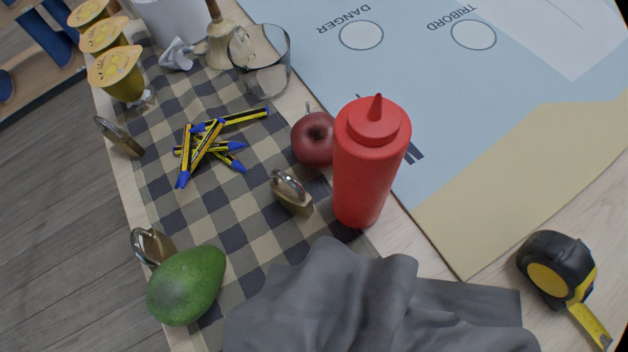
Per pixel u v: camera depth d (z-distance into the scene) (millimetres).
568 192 325
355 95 427
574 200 325
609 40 401
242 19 543
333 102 428
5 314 1168
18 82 1655
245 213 385
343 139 225
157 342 1039
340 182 275
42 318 1138
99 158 1427
